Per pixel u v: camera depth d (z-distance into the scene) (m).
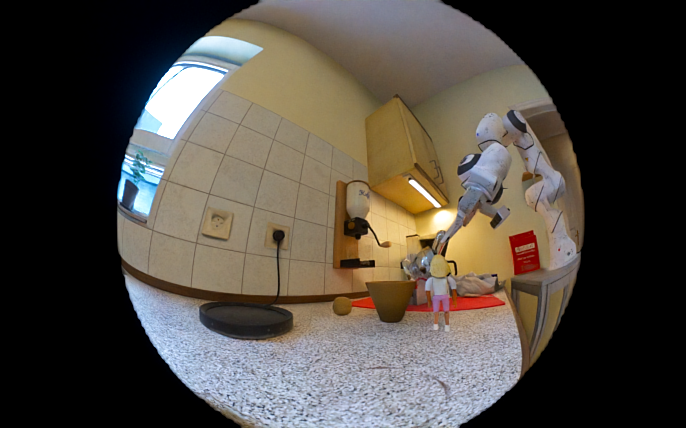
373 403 0.076
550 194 0.356
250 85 0.541
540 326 0.187
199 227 0.355
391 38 0.913
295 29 0.800
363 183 0.707
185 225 0.326
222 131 0.442
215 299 0.330
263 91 0.588
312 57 0.933
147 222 0.231
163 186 0.283
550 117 0.948
